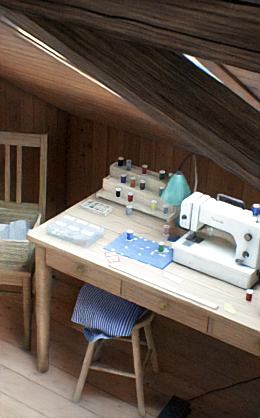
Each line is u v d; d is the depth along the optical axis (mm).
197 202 3281
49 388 3793
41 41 1596
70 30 1534
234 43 1207
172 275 3308
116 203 3833
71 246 3468
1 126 4444
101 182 4987
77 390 3702
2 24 2541
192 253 3324
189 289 3229
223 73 2055
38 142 3960
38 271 3628
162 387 3844
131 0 1280
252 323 3051
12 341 4085
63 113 4893
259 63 1195
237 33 1198
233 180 4441
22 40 2710
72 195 5166
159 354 4059
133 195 3813
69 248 3453
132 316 3482
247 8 1173
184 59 1631
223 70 2027
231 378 3928
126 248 3476
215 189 4530
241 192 4440
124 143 4775
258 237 3166
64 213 3720
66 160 5071
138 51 1592
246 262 3242
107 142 4845
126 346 4101
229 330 3136
